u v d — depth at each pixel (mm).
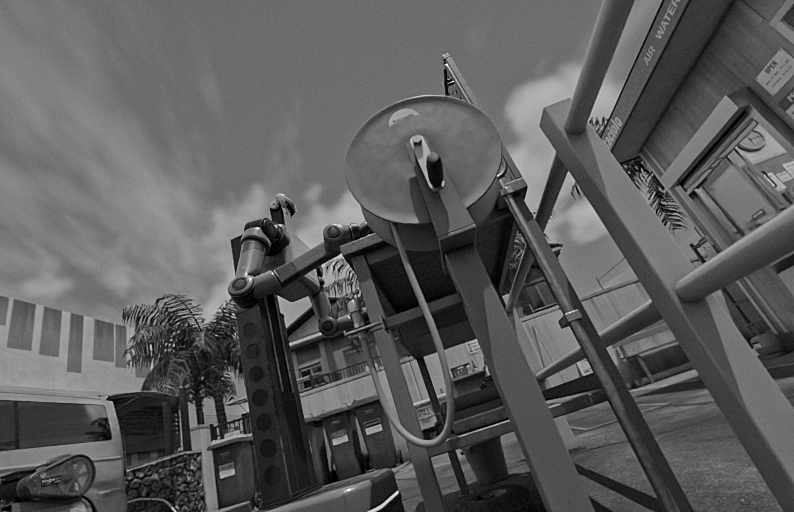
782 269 600
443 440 595
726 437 1258
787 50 2368
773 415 586
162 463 5872
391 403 5955
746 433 613
